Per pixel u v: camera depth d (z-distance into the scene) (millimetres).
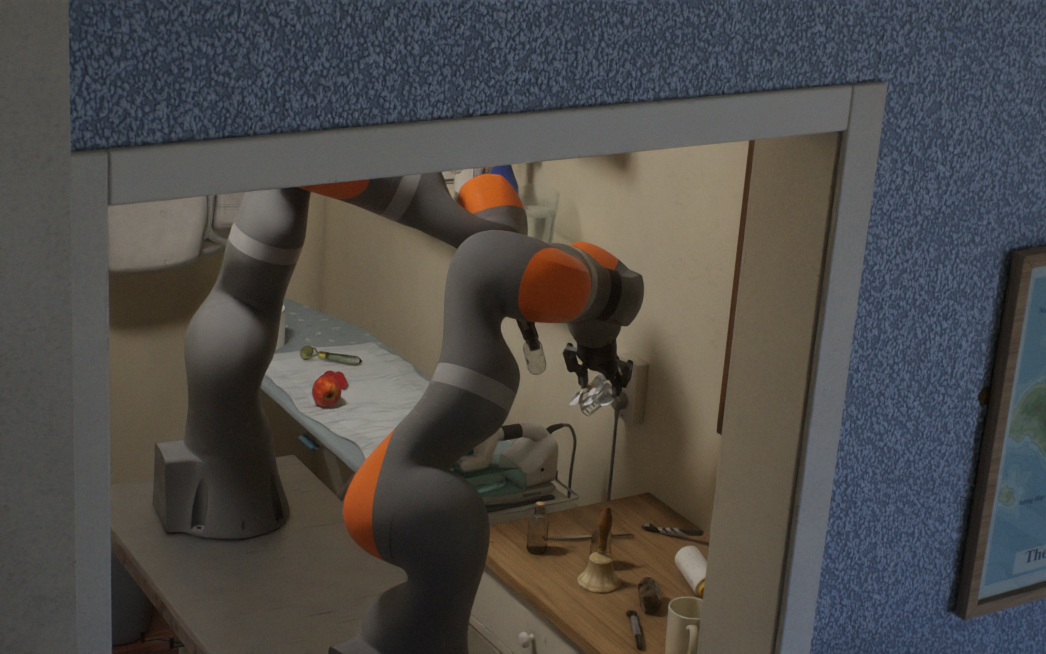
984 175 2552
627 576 3710
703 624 2783
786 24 2294
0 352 1486
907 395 2619
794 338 2520
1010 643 2922
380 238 4980
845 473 2607
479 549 3060
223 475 3750
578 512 3950
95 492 2012
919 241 2532
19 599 1567
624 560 3770
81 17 1846
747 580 2678
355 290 5145
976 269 2604
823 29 2323
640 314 4011
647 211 3940
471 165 2116
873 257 2497
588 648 3476
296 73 1981
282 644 3419
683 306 3876
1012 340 2652
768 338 2567
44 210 1465
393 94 2049
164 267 4839
